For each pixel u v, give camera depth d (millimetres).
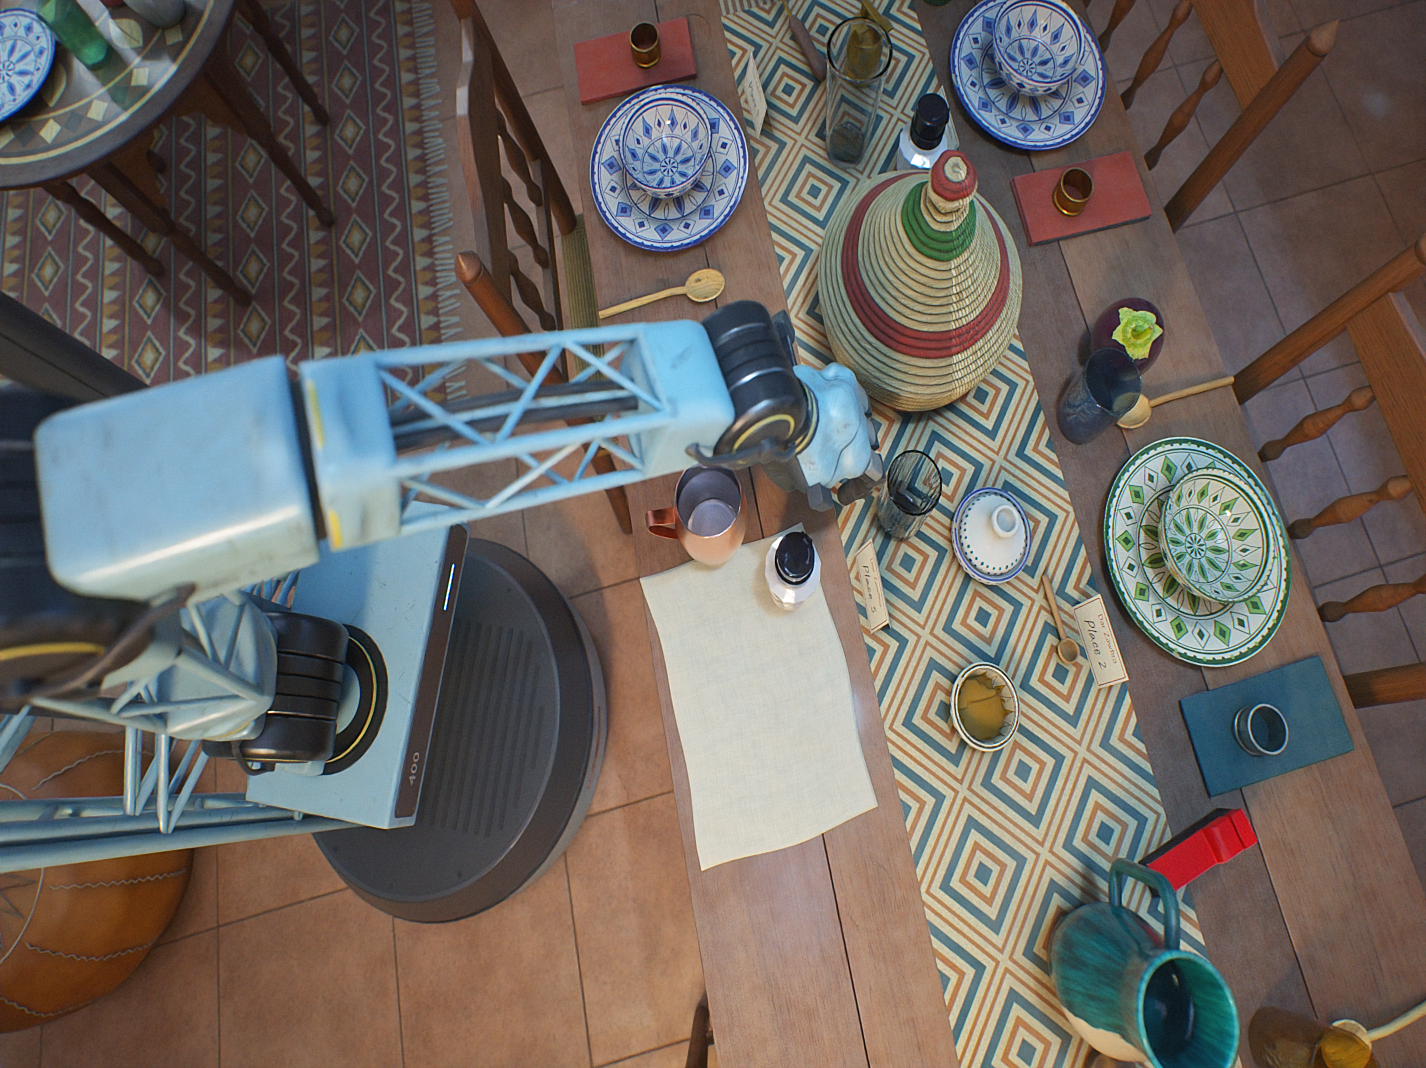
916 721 839
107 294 1880
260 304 1855
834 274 849
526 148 1165
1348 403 878
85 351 641
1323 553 1610
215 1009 1472
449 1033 1447
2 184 1308
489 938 1486
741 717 848
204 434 350
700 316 973
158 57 1361
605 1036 1436
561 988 1459
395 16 2064
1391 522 1621
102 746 1407
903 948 785
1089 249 977
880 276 799
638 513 912
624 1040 1433
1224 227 1812
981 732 819
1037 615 862
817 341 956
